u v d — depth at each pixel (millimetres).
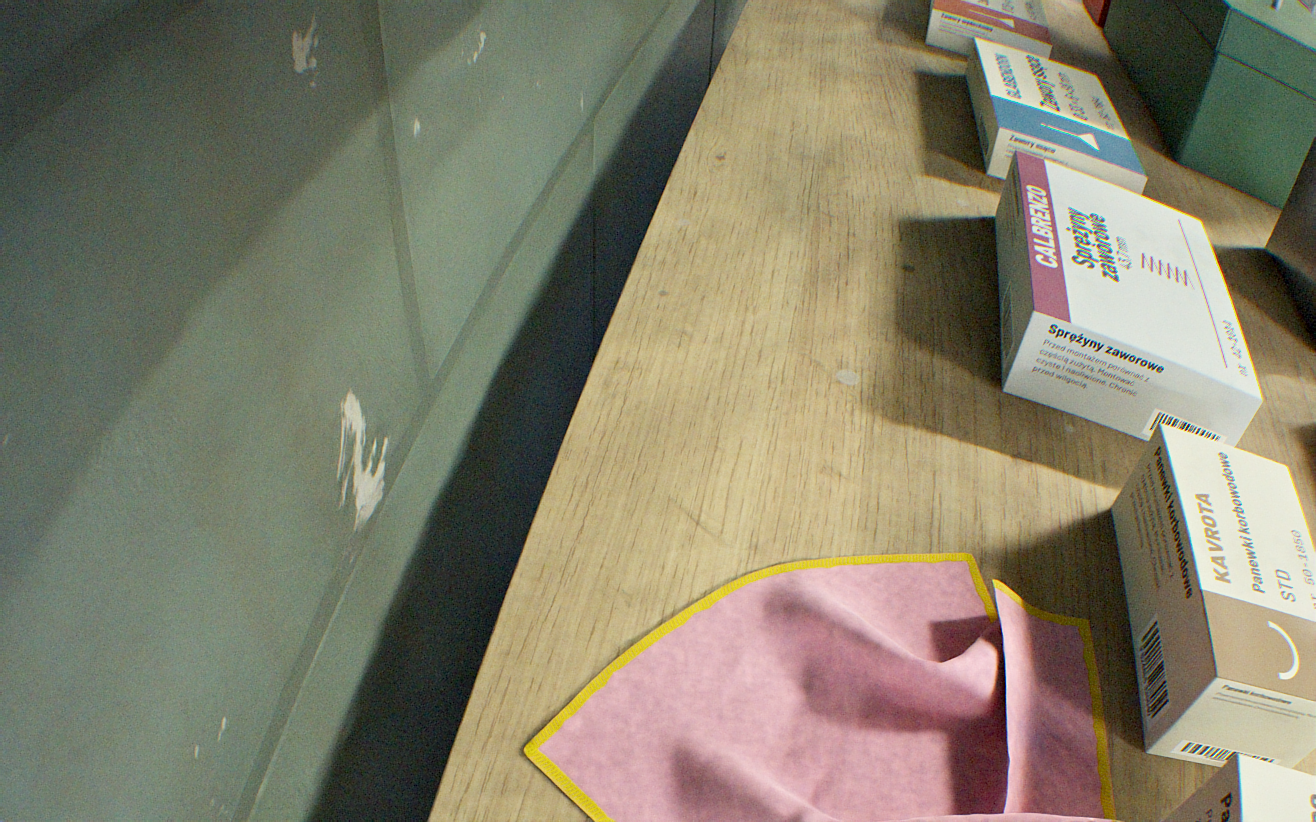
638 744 379
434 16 291
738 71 655
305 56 225
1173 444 378
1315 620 338
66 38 133
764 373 475
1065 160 557
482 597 606
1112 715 389
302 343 291
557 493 436
